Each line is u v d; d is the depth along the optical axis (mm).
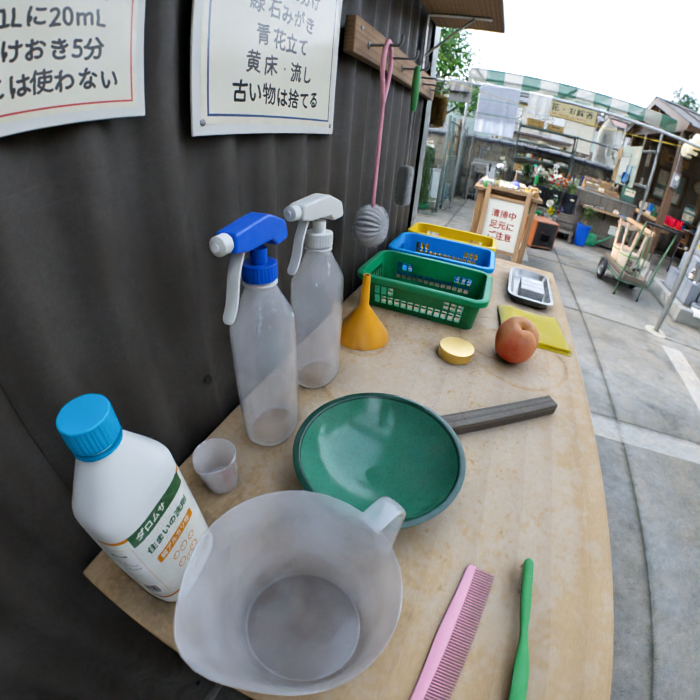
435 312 727
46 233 183
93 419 157
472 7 588
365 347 587
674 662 603
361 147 605
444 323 687
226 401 463
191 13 209
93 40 139
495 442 438
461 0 560
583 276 3492
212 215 333
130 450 184
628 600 822
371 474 380
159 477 203
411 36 671
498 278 941
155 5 169
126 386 285
